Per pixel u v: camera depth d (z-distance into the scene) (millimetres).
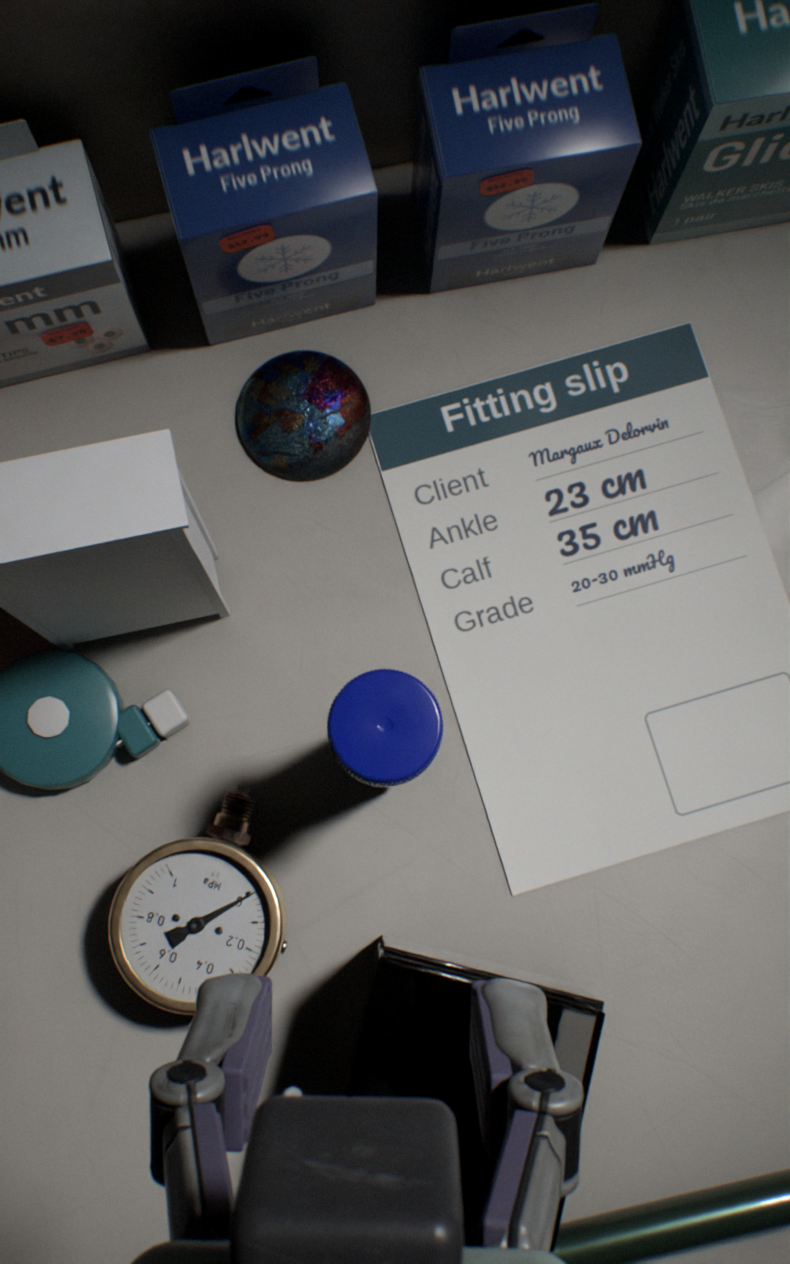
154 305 579
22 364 554
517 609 559
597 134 486
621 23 526
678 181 530
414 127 566
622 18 523
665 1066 534
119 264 521
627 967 540
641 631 558
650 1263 524
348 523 565
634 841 546
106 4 448
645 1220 503
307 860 545
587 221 540
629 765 550
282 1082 532
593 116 487
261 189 481
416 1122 155
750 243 586
